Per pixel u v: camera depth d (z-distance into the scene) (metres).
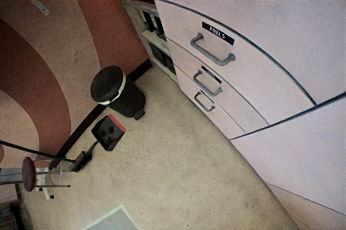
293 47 0.104
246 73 0.231
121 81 0.637
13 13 0.181
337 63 0.063
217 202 0.706
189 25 0.258
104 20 0.505
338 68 0.064
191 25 0.253
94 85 0.643
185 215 0.721
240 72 0.245
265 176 0.519
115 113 1.014
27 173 0.545
